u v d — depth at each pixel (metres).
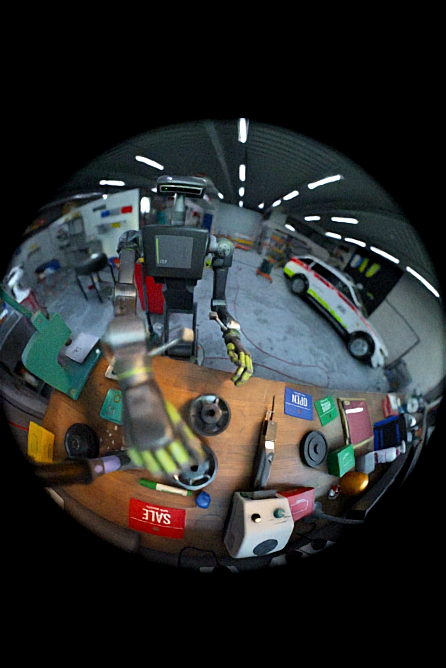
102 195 2.303
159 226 0.349
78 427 0.188
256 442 0.315
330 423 0.382
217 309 0.636
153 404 0.146
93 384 0.297
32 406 0.314
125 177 1.975
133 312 0.213
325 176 0.873
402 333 2.150
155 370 0.390
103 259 1.375
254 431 0.336
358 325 2.194
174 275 0.531
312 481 0.235
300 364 1.854
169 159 1.438
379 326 3.320
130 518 0.100
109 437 0.229
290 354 1.942
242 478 0.244
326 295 2.823
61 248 1.879
